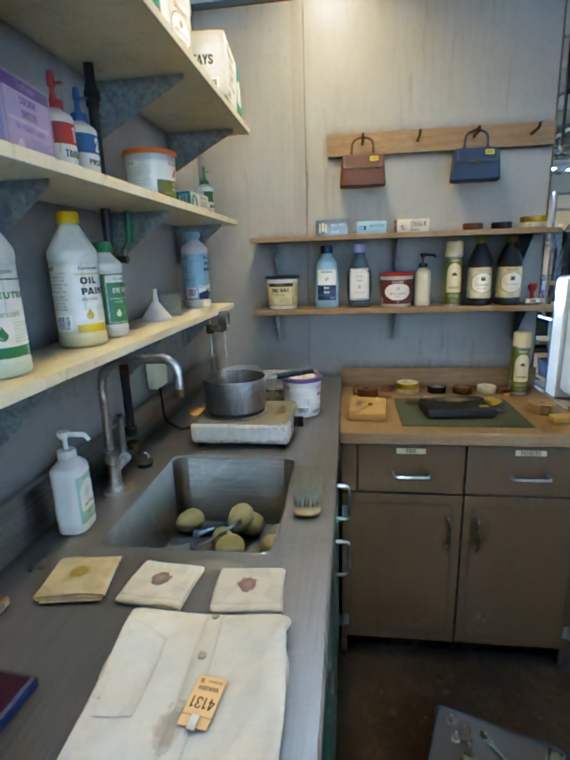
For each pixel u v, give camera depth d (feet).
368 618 5.338
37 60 2.915
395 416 5.191
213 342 6.651
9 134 2.066
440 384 6.096
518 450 4.628
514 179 5.649
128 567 2.534
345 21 5.466
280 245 6.199
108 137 3.794
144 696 1.709
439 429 4.760
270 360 6.609
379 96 5.615
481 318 6.099
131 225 3.431
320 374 4.896
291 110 5.778
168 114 4.353
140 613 2.020
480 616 5.146
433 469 4.793
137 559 2.601
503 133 5.480
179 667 1.829
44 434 2.999
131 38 2.861
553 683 5.031
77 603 2.273
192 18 5.664
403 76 5.530
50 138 2.400
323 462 3.769
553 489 4.682
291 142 5.869
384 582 5.194
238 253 6.296
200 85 3.667
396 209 5.905
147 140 4.536
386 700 4.911
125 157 3.714
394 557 5.101
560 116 16.363
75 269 2.741
